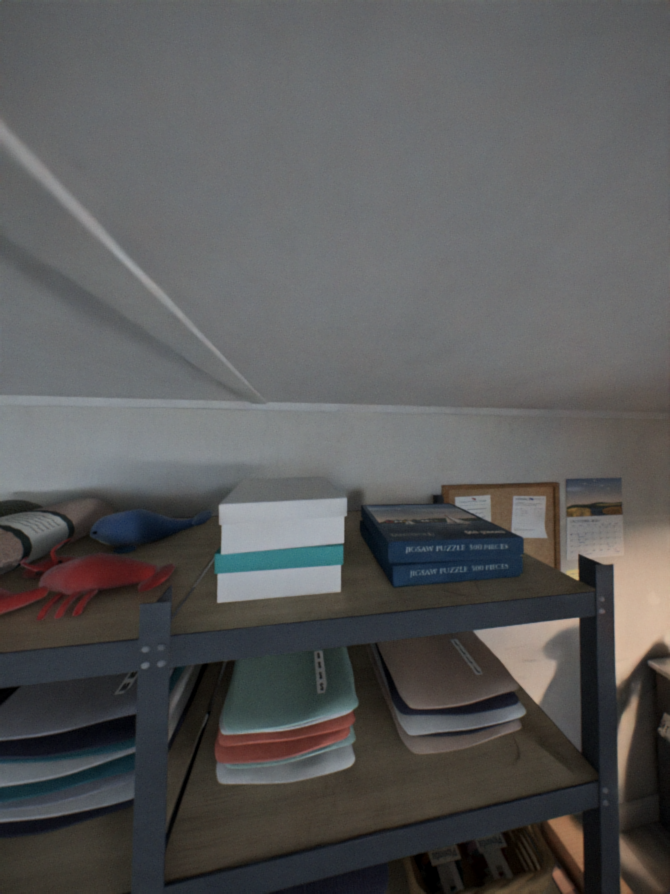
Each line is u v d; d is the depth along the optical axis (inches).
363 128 3.17
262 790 13.17
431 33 2.42
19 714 12.65
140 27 2.39
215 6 2.27
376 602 12.88
